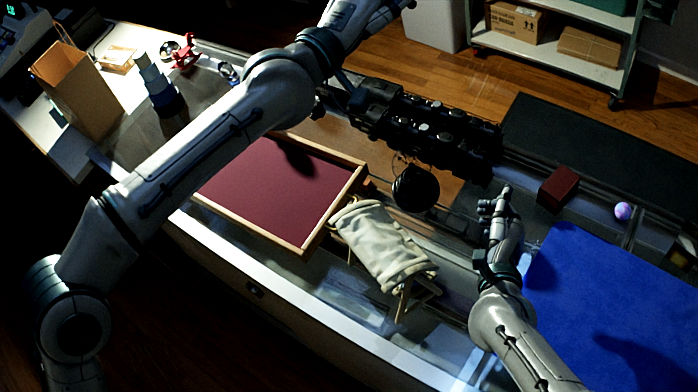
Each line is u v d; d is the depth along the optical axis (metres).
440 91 2.454
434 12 2.410
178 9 3.526
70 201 2.561
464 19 2.486
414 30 2.635
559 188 0.880
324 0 3.014
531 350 0.509
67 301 0.383
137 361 1.913
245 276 1.051
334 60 0.547
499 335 0.556
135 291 2.122
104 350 1.967
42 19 1.684
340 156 1.045
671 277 0.774
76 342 0.396
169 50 1.479
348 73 1.126
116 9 3.872
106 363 1.927
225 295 2.029
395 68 2.610
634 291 0.781
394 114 1.022
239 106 0.490
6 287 2.296
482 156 0.916
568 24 2.304
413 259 0.754
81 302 0.394
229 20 3.235
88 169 1.328
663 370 0.685
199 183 0.475
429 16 2.460
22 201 2.678
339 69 0.553
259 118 0.495
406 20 2.608
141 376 1.868
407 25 2.638
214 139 0.474
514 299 0.607
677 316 0.731
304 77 0.514
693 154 1.951
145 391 1.825
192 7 3.485
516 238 0.707
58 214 2.525
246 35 3.075
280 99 0.509
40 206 2.605
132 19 3.648
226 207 1.057
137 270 2.187
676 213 1.810
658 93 2.192
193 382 1.822
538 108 2.270
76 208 2.516
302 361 1.806
